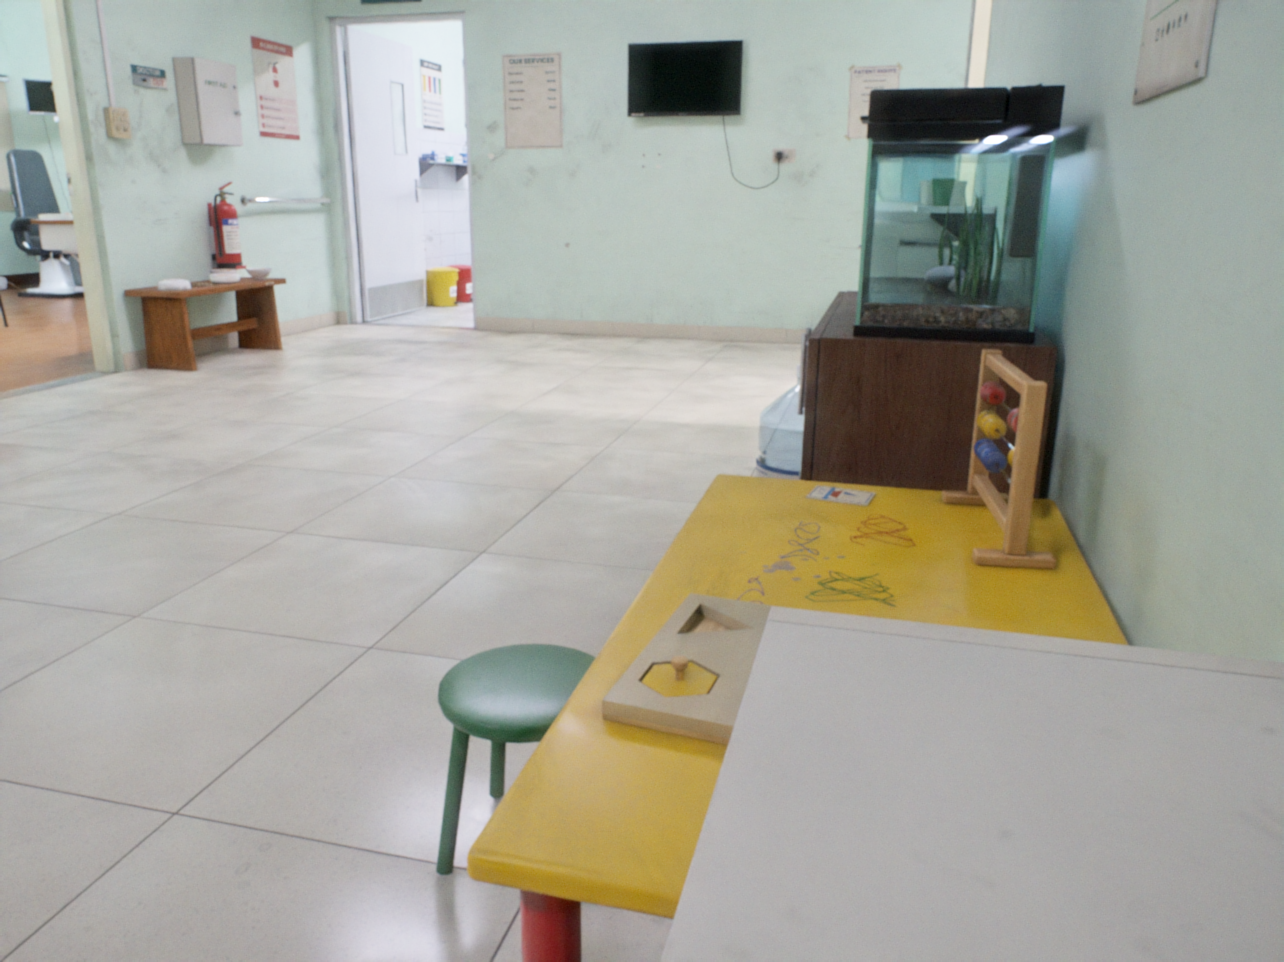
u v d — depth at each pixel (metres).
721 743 0.763
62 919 1.289
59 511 2.943
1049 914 0.276
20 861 1.401
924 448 1.569
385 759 1.660
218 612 2.240
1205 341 0.848
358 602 2.300
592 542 2.710
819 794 0.331
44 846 1.433
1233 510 0.751
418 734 1.738
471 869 0.637
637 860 0.628
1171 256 0.973
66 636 2.113
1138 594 0.996
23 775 1.608
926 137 1.474
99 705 1.829
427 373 5.271
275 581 2.421
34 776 1.605
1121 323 1.160
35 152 9.005
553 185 6.564
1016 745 0.361
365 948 1.243
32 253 8.843
